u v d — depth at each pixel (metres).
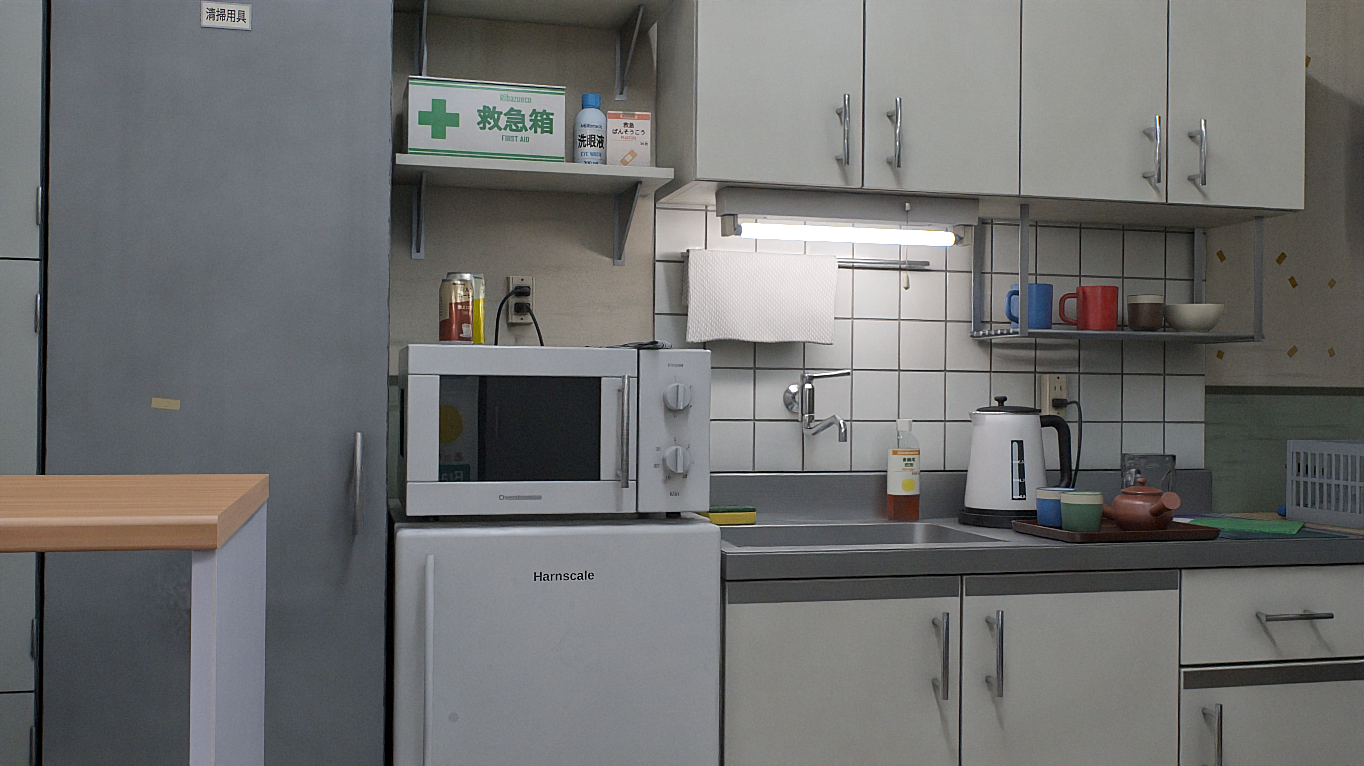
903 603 2.065
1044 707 2.127
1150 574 2.174
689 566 1.942
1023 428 2.418
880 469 2.573
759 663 2.005
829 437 2.546
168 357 1.778
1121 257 2.707
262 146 1.809
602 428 1.926
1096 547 2.137
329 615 1.831
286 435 1.816
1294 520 2.594
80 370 1.750
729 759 1.993
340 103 1.835
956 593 2.086
